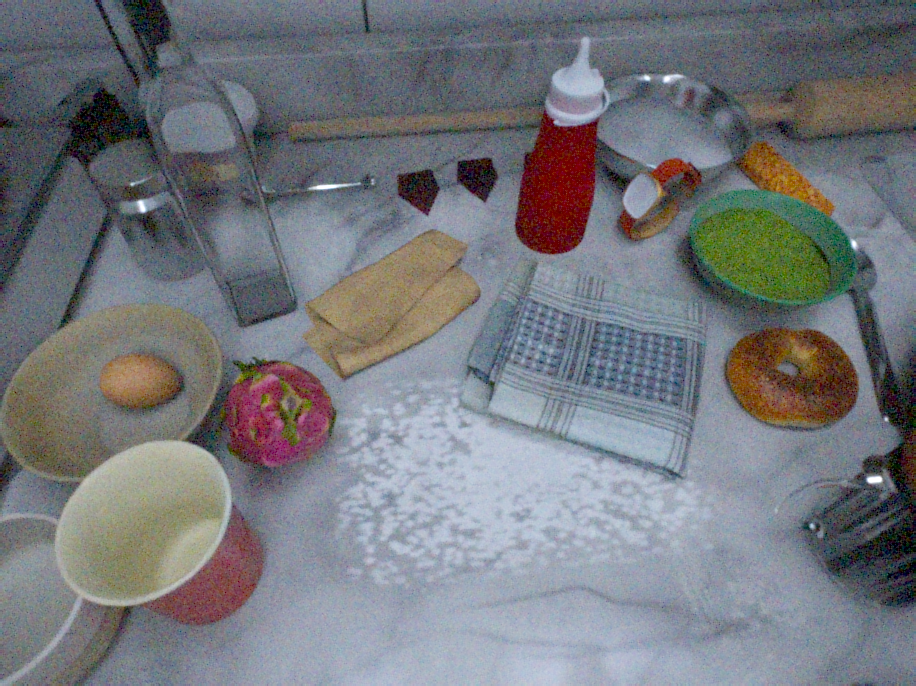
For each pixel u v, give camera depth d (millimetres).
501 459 452
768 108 648
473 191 626
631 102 658
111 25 557
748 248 527
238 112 582
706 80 691
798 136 666
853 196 628
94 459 437
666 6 657
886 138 686
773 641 382
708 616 390
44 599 384
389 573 404
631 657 376
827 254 536
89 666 356
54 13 592
